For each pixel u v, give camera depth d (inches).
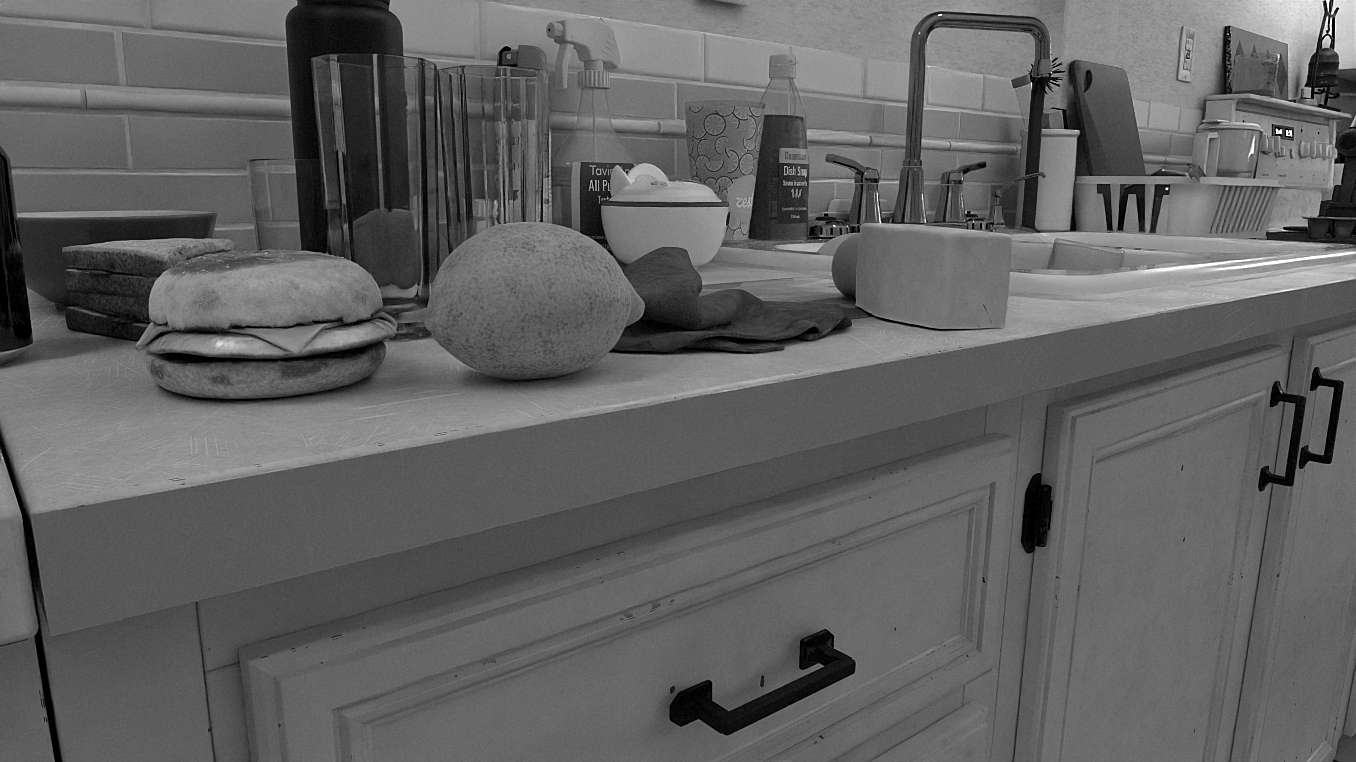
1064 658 29.31
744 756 20.19
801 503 20.10
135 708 12.66
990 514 25.01
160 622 12.70
